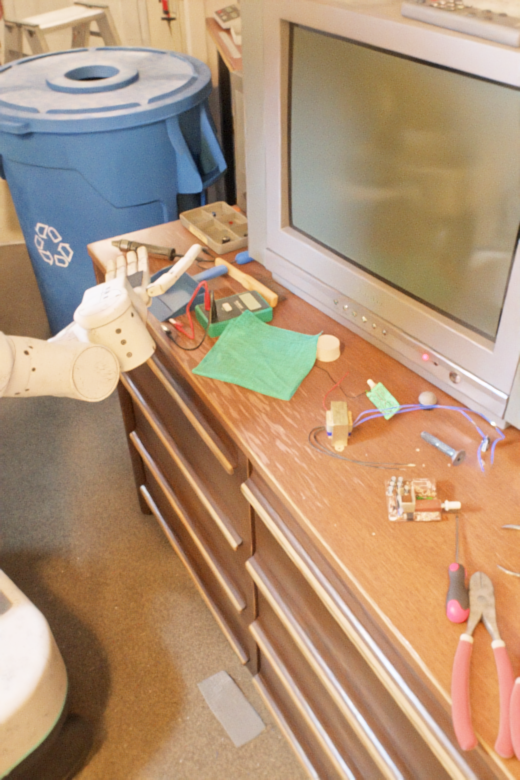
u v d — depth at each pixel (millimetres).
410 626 753
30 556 1798
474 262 899
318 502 887
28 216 2114
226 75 2668
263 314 1179
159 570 1759
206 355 1122
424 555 823
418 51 823
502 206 831
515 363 896
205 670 1555
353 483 911
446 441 967
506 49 736
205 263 1349
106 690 1524
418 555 823
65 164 1911
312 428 987
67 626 1644
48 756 1287
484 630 748
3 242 3080
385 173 955
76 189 1973
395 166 936
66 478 2004
